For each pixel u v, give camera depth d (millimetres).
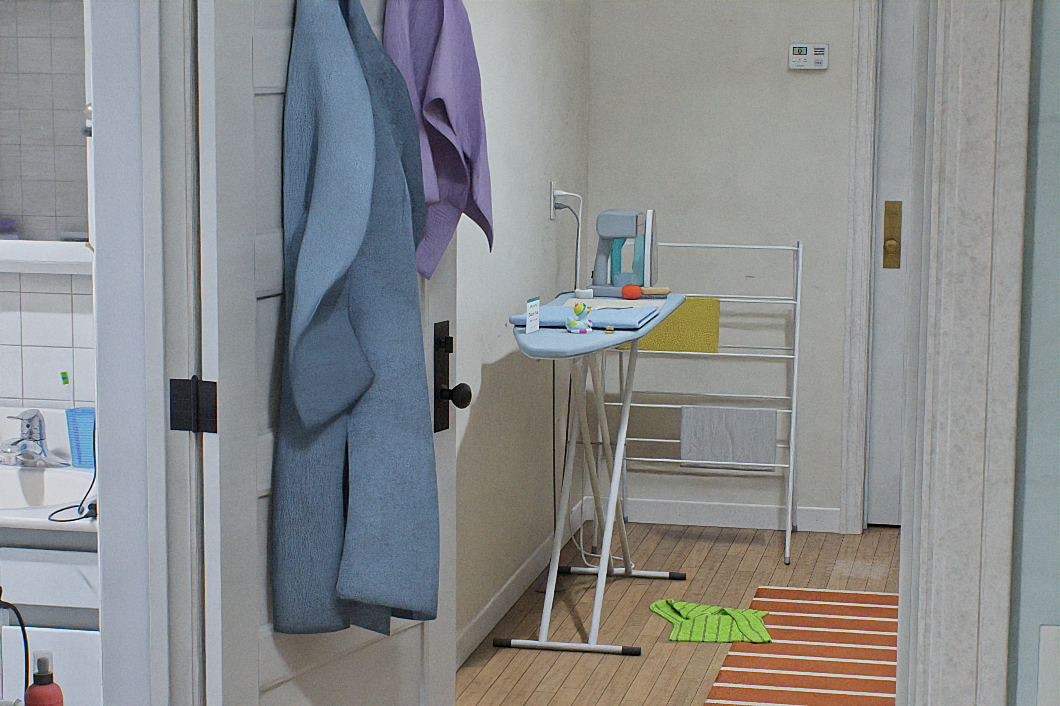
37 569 4377
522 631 6564
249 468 4186
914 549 1786
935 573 1778
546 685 6046
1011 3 1699
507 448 6737
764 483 7855
